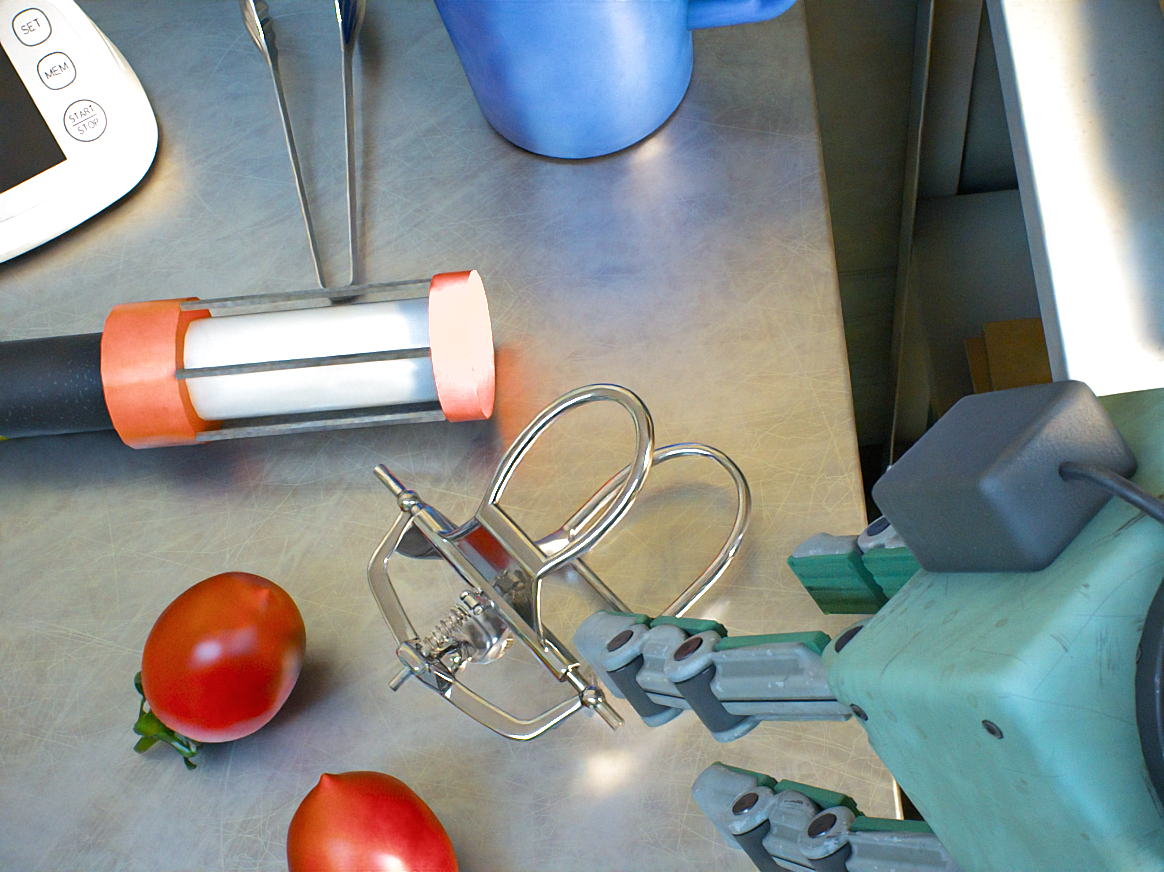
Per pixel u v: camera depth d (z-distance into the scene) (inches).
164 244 29.18
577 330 27.46
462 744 24.94
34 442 27.93
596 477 26.38
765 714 14.08
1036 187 24.77
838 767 24.09
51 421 26.45
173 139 30.05
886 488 12.36
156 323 25.74
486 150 29.10
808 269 27.37
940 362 41.05
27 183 28.79
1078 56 25.55
